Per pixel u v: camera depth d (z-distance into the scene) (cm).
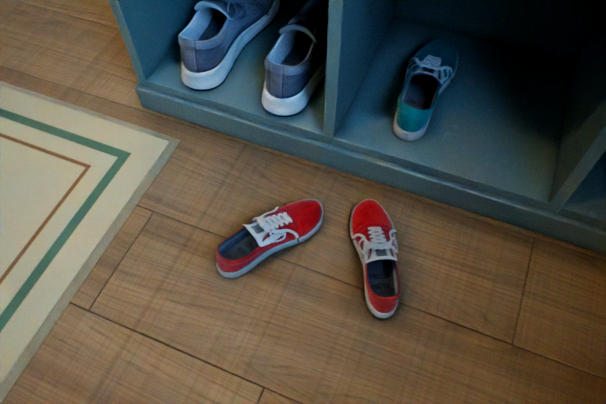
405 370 68.0
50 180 85.3
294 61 85.9
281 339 70.6
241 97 85.6
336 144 81.5
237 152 88.1
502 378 67.1
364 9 71.3
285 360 69.0
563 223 74.1
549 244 77.4
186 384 67.7
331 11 61.4
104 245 78.9
